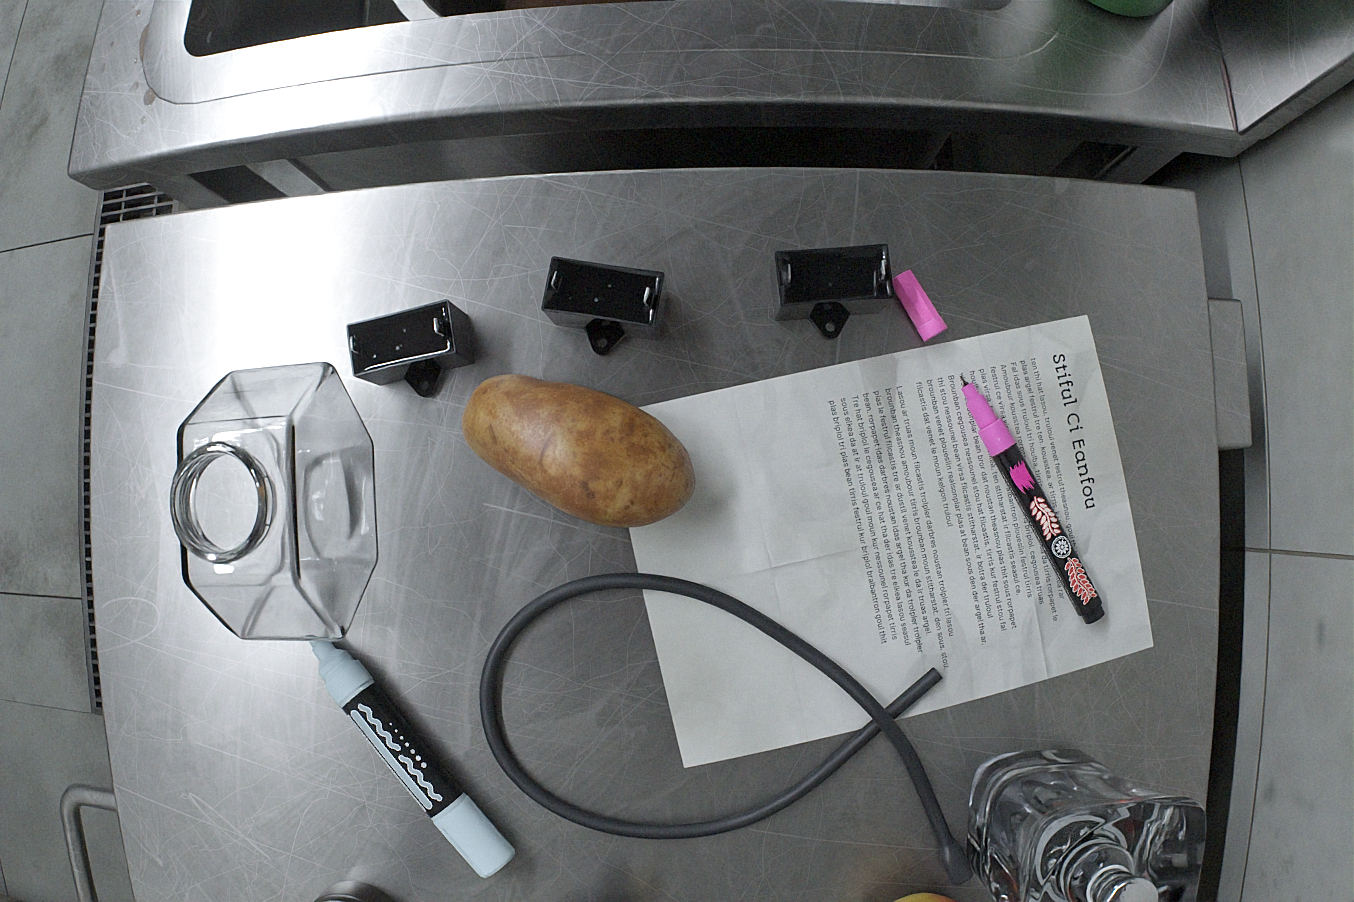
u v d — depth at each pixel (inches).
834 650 17.57
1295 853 17.89
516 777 17.18
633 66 18.66
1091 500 17.70
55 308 51.92
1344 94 15.67
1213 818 22.21
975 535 17.66
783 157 27.54
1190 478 17.75
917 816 17.50
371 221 17.80
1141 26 18.81
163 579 17.53
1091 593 17.08
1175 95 18.75
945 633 17.60
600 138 25.64
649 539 17.62
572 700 17.53
